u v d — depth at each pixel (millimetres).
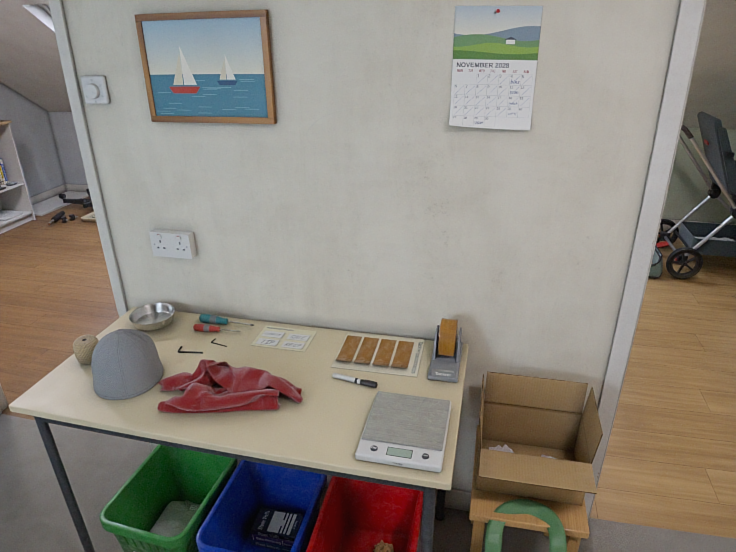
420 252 1610
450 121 1409
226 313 1876
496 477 1379
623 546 1839
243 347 1683
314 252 1693
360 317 1755
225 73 1498
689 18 1194
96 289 3729
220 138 1603
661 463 2188
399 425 1311
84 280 3865
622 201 1414
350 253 1665
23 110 5300
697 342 3016
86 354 1576
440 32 1344
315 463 1241
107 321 3321
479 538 1521
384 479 1212
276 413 1396
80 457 2261
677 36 1215
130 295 1944
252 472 1947
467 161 1465
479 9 1301
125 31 1529
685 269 3910
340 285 1722
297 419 1374
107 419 1376
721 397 2566
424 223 1569
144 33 1501
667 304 3429
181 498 2058
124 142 1684
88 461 2240
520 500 1492
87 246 4469
